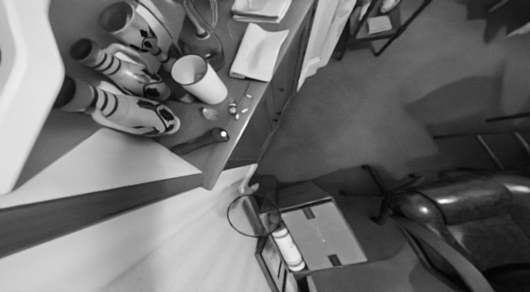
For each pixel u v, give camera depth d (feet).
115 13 0.863
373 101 3.418
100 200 0.483
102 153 0.702
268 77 1.065
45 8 0.363
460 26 3.178
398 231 3.161
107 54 0.808
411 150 3.209
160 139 1.253
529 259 1.534
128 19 0.913
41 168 0.461
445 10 3.252
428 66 3.247
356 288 3.246
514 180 1.531
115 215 0.536
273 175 3.762
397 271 3.119
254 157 2.751
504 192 1.499
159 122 0.954
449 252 1.301
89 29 0.851
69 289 0.586
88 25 0.841
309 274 3.450
